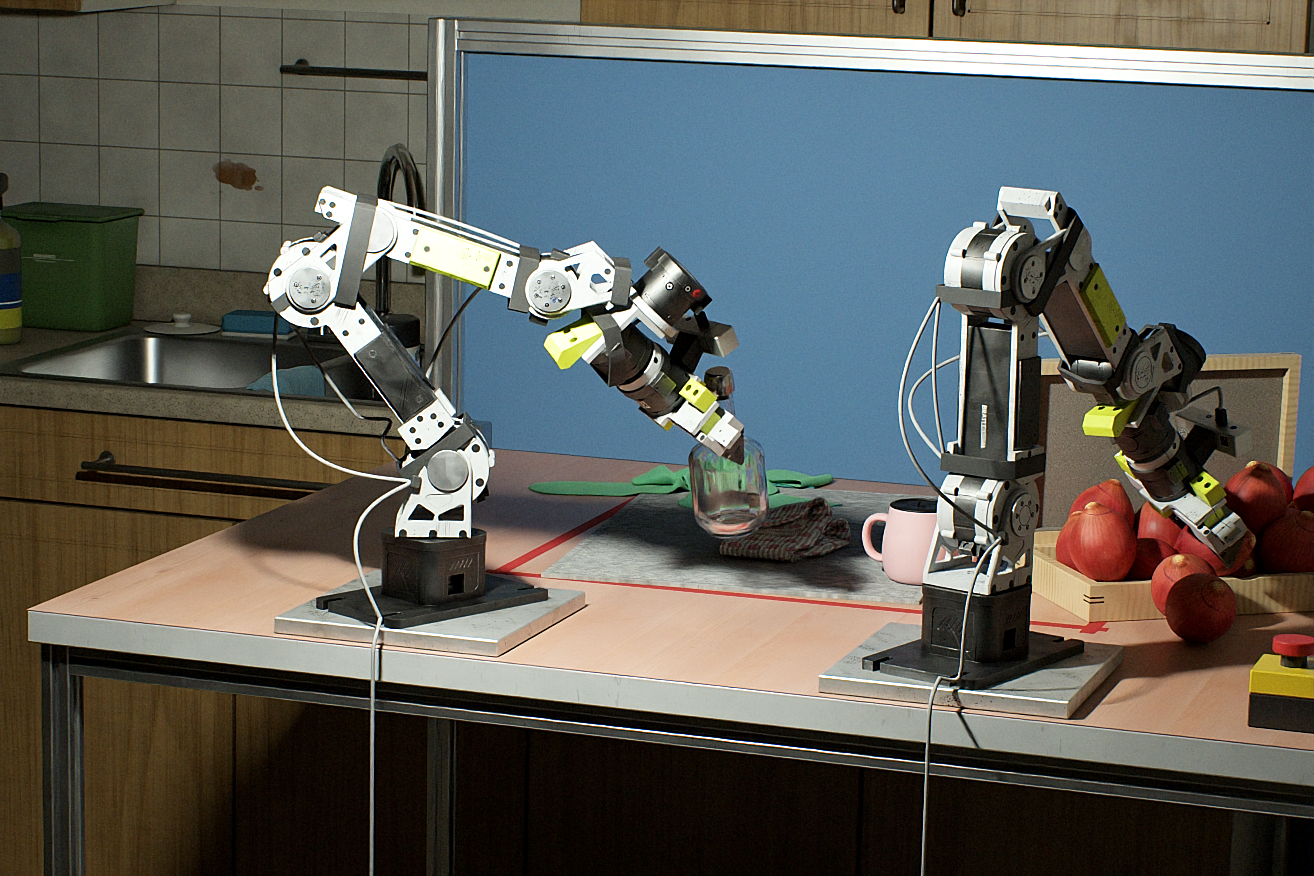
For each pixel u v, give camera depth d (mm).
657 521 3950
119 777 4930
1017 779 3143
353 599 3420
